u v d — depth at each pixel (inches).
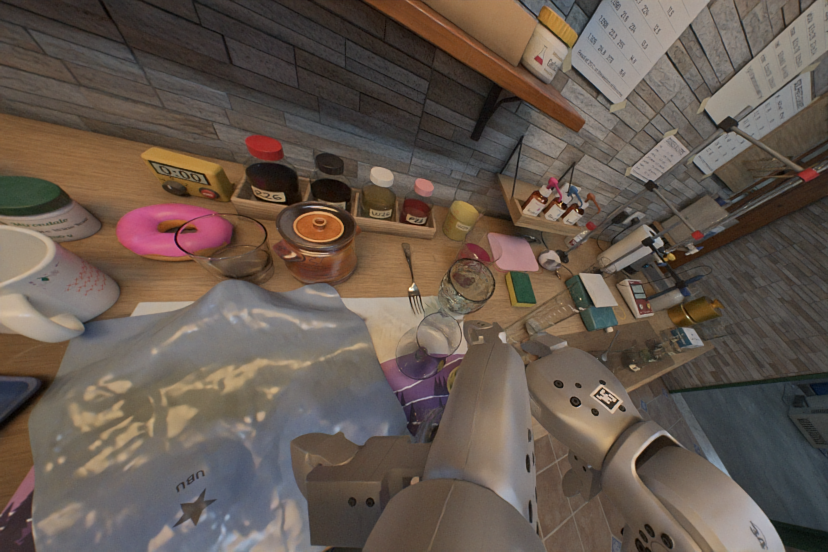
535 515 3.32
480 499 2.32
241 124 16.14
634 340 30.76
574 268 33.90
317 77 14.97
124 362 9.24
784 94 25.63
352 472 3.50
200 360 10.54
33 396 8.49
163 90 13.80
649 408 73.82
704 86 22.56
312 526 3.39
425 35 9.09
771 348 64.30
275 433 10.64
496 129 21.15
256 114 15.85
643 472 5.08
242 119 15.91
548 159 25.56
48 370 8.93
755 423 102.37
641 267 41.26
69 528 7.42
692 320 38.32
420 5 8.60
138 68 12.84
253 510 9.26
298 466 4.13
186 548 7.97
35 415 8.07
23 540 7.10
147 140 15.55
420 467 3.46
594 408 6.31
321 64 14.48
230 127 16.11
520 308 23.61
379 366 14.26
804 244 60.67
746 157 33.43
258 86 14.65
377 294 17.07
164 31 11.89
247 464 9.83
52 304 8.74
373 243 19.41
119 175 13.52
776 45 20.53
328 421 11.13
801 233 61.29
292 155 18.58
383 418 11.82
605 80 19.45
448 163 22.94
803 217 61.20
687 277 81.90
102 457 8.41
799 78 24.26
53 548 7.17
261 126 16.52
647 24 16.74
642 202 38.53
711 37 18.77
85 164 13.04
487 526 2.11
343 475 3.46
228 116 15.59
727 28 18.58
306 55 13.98
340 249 13.53
